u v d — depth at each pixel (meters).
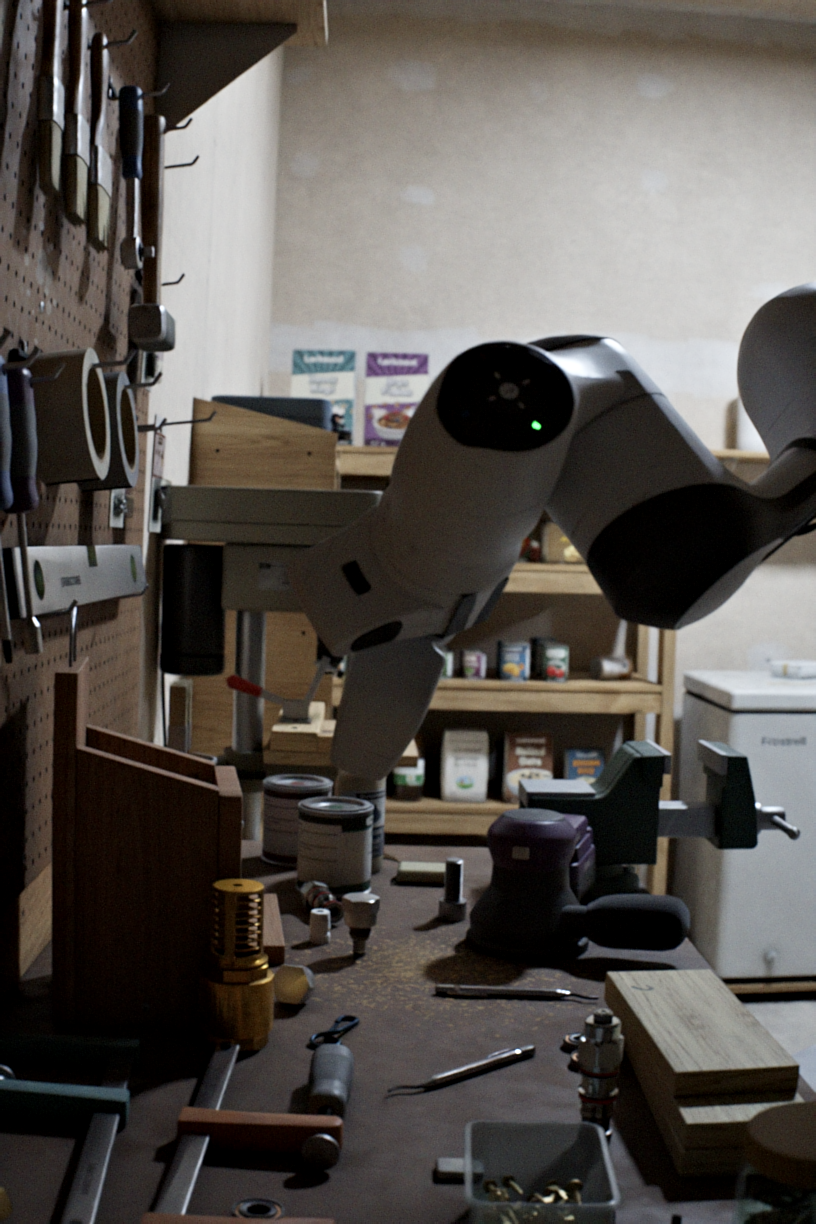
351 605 0.766
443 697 3.891
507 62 4.453
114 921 1.039
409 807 3.872
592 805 1.521
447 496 0.696
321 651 2.093
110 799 1.043
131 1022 1.037
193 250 2.389
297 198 4.424
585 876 1.405
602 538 0.723
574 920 1.262
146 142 1.488
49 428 1.030
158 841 1.047
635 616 0.731
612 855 1.518
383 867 1.625
